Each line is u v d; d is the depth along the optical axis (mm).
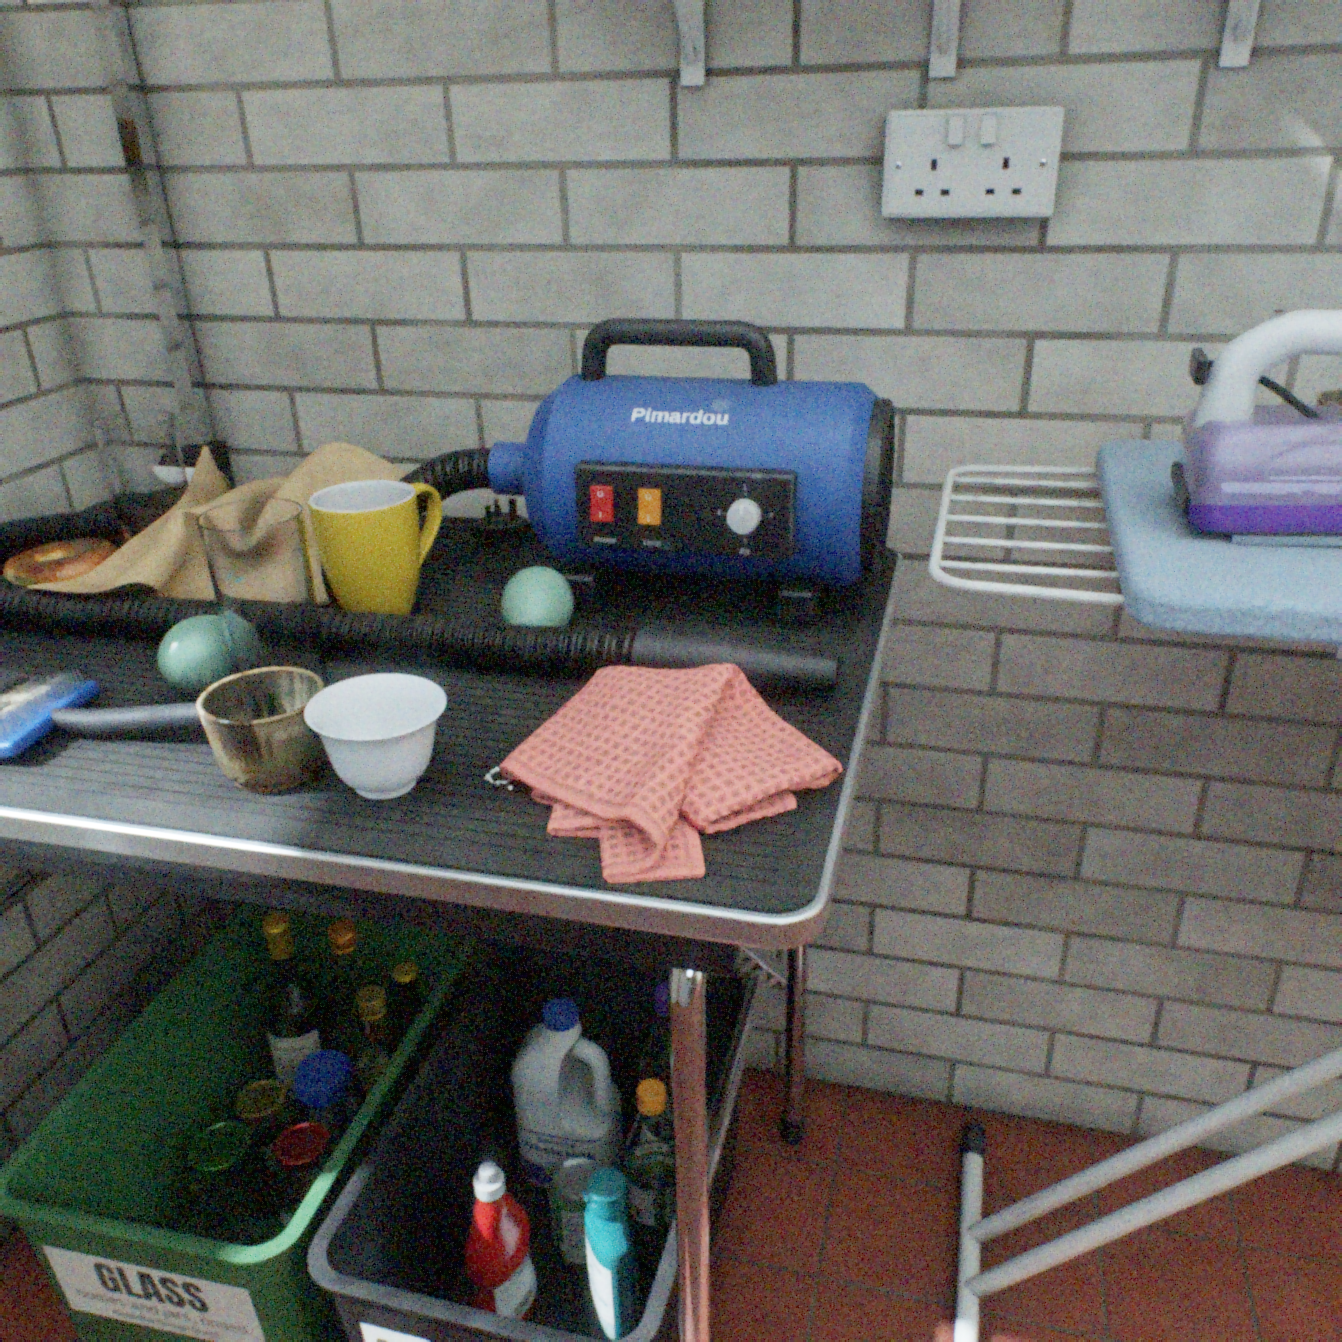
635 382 973
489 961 1375
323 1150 1264
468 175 1144
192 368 1286
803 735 767
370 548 957
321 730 734
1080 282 1047
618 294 1157
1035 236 1040
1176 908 1299
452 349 1227
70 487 1356
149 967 1569
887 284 1089
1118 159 998
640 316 1161
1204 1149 1435
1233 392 794
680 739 722
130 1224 1065
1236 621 719
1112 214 1017
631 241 1131
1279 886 1256
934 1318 1248
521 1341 958
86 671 934
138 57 1176
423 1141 1207
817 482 900
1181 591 728
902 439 1148
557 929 688
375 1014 1285
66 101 1216
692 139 1077
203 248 1249
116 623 969
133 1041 1278
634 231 1127
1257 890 1265
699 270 1127
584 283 1161
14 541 1155
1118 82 974
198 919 1663
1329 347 770
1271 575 747
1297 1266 1293
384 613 935
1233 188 986
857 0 996
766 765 727
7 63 1215
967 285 1072
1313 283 1002
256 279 1249
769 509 906
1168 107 973
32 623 991
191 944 1653
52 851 771
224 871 738
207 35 1149
